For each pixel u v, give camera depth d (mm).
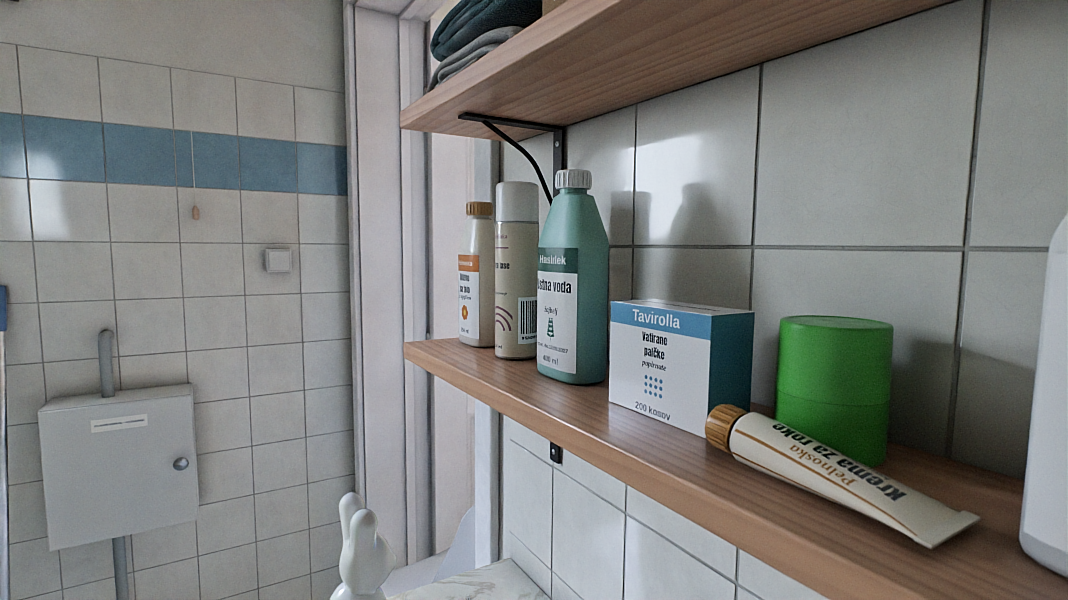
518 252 600
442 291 1699
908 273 356
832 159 395
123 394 1399
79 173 1356
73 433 1284
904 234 357
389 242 1649
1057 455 215
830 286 401
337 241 1690
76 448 1289
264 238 1584
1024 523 228
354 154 1580
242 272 1563
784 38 387
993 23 312
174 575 1542
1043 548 221
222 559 1603
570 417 413
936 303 343
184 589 1559
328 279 1687
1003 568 222
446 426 1747
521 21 539
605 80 489
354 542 600
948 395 340
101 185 1381
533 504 791
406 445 1723
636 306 423
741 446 317
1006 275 313
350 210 1616
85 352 1394
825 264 403
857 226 382
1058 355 214
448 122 661
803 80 411
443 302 1704
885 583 214
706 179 494
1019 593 206
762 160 444
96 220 1382
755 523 264
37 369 1348
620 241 601
